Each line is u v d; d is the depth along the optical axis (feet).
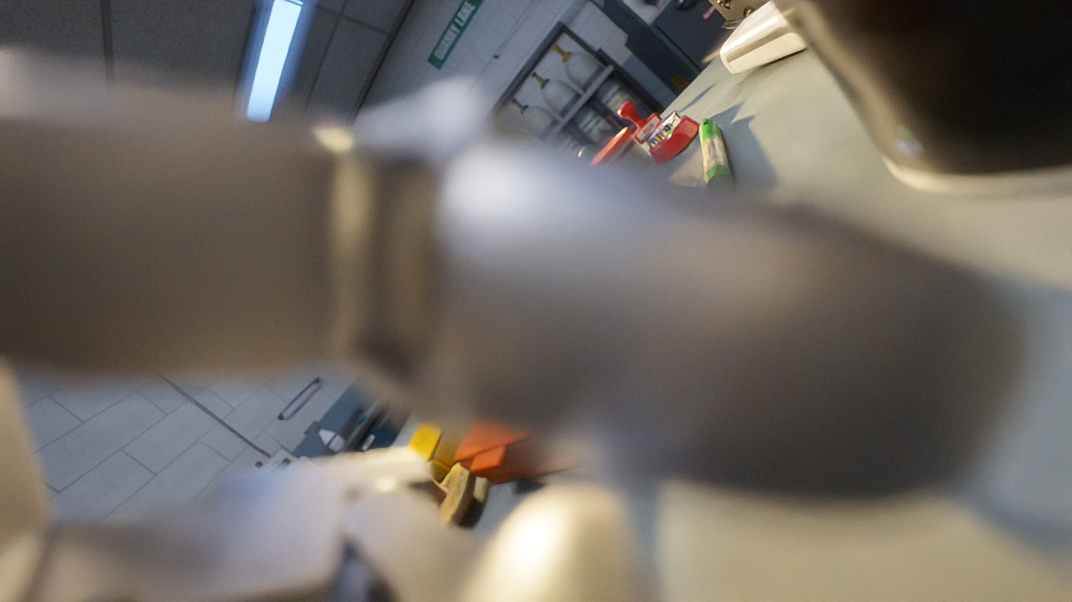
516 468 0.458
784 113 0.580
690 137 0.999
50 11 2.685
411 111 8.962
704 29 4.764
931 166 0.219
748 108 0.768
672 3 4.691
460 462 0.530
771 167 0.501
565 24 7.172
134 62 3.639
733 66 0.922
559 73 7.759
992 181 0.186
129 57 3.553
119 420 3.954
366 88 8.776
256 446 4.976
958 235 0.199
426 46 8.016
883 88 0.205
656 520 0.262
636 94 7.470
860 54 0.199
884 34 0.174
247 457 4.817
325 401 6.437
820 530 0.165
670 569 0.220
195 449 4.391
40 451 3.236
